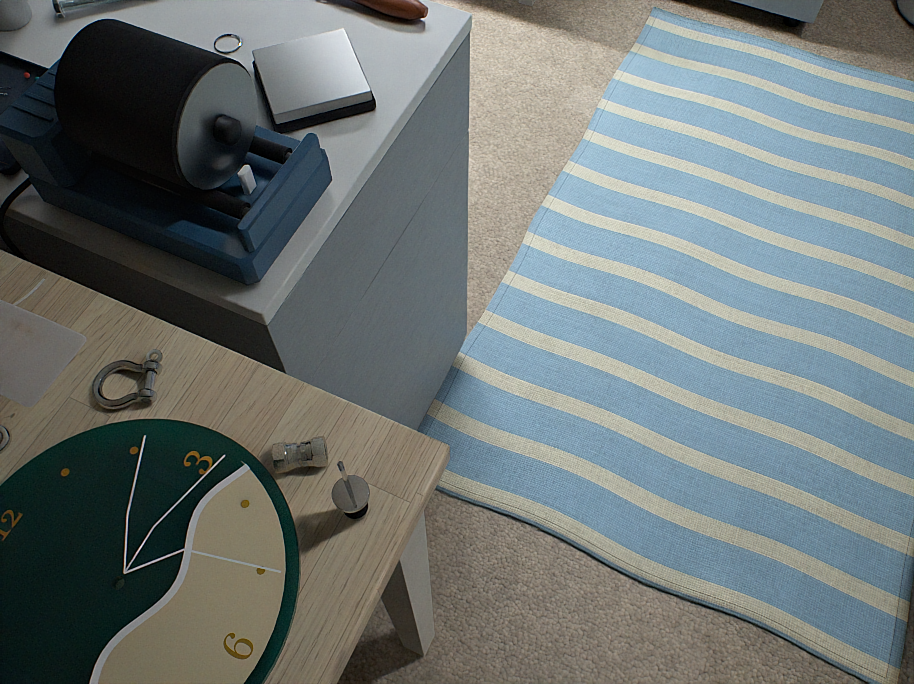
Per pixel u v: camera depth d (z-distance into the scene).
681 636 1.275
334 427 0.634
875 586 1.308
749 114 1.852
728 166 1.771
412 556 0.776
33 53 0.855
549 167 1.777
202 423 0.635
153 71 0.599
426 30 0.872
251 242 0.655
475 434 1.446
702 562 1.329
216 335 0.817
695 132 1.823
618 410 1.470
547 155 1.795
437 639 1.273
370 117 0.806
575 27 2.014
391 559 0.581
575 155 1.788
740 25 2.018
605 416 1.464
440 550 1.345
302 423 0.635
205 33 0.870
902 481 1.400
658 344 1.541
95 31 0.621
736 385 1.496
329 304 0.817
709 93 1.887
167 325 0.682
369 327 0.960
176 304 0.794
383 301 0.972
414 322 1.132
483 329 1.558
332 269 0.791
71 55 0.612
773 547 1.341
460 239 1.195
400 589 0.845
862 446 1.433
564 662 1.256
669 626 1.283
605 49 1.973
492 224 1.696
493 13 2.042
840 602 1.296
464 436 1.444
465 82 0.957
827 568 1.323
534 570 1.328
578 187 1.740
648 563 1.328
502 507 1.377
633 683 1.240
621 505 1.379
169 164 0.614
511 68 1.939
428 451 0.623
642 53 1.957
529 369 1.513
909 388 1.492
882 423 1.456
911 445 1.434
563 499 1.384
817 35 1.998
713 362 1.520
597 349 1.535
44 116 0.659
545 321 1.567
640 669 1.250
